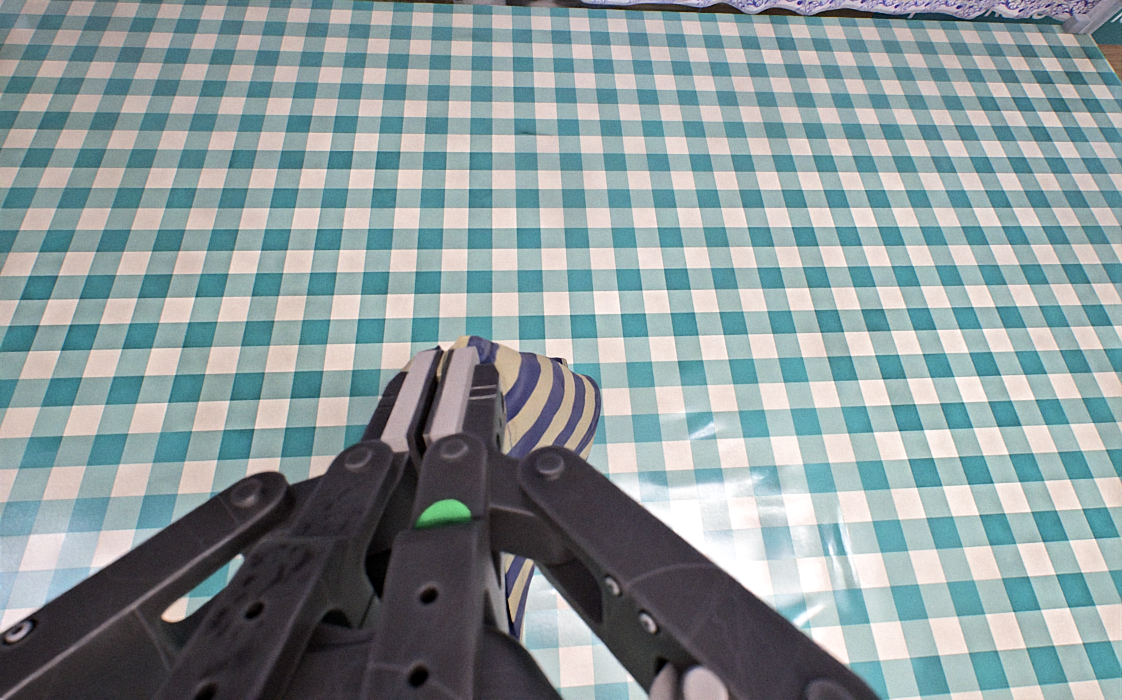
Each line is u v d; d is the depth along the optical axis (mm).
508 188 493
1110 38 914
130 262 434
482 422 99
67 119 487
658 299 457
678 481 395
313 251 451
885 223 510
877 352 452
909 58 613
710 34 603
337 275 443
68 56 518
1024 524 401
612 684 339
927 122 572
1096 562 394
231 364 405
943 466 415
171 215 455
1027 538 397
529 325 438
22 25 530
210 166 478
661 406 418
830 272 482
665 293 460
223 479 372
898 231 508
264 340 415
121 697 65
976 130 572
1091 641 371
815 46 609
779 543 382
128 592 66
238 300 427
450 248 462
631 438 406
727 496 393
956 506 403
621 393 420
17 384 387
